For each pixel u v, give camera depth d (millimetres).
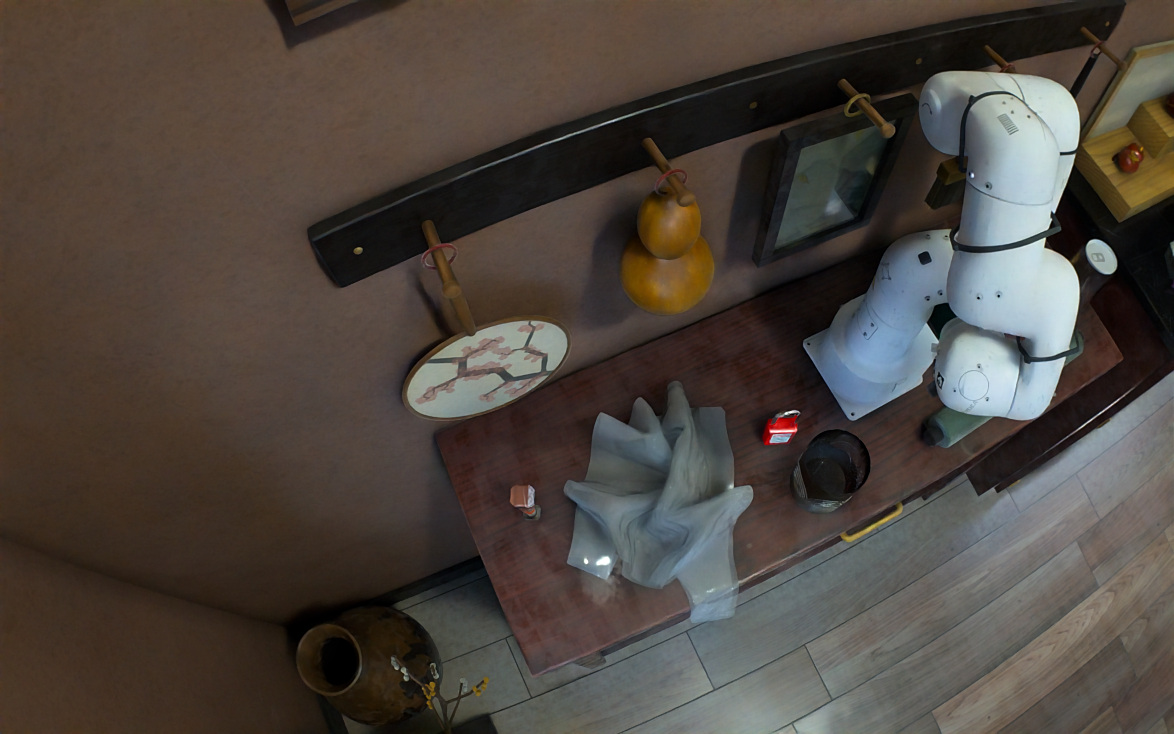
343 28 390
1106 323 1058
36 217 368
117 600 864
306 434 799
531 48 476
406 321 702
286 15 361
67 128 333
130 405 591
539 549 871
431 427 929
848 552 1644
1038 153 474
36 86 295
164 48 332
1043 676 1488
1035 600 1568
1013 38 658
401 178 532
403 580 1511
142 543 832
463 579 1639
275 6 351
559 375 962
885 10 578
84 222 399
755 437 923
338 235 529
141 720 779
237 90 388
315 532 1065
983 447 908
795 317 991
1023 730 1437
